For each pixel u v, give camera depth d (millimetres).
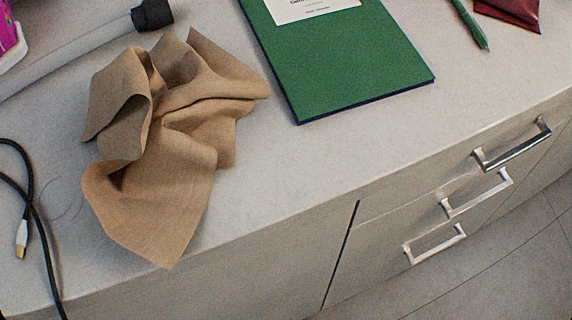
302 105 437
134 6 523
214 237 381
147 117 337
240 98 416
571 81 471
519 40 500
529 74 473
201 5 520
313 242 574
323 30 487
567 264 1223
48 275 345
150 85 382
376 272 968
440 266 1249
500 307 1176
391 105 448
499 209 1083
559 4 550
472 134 432
